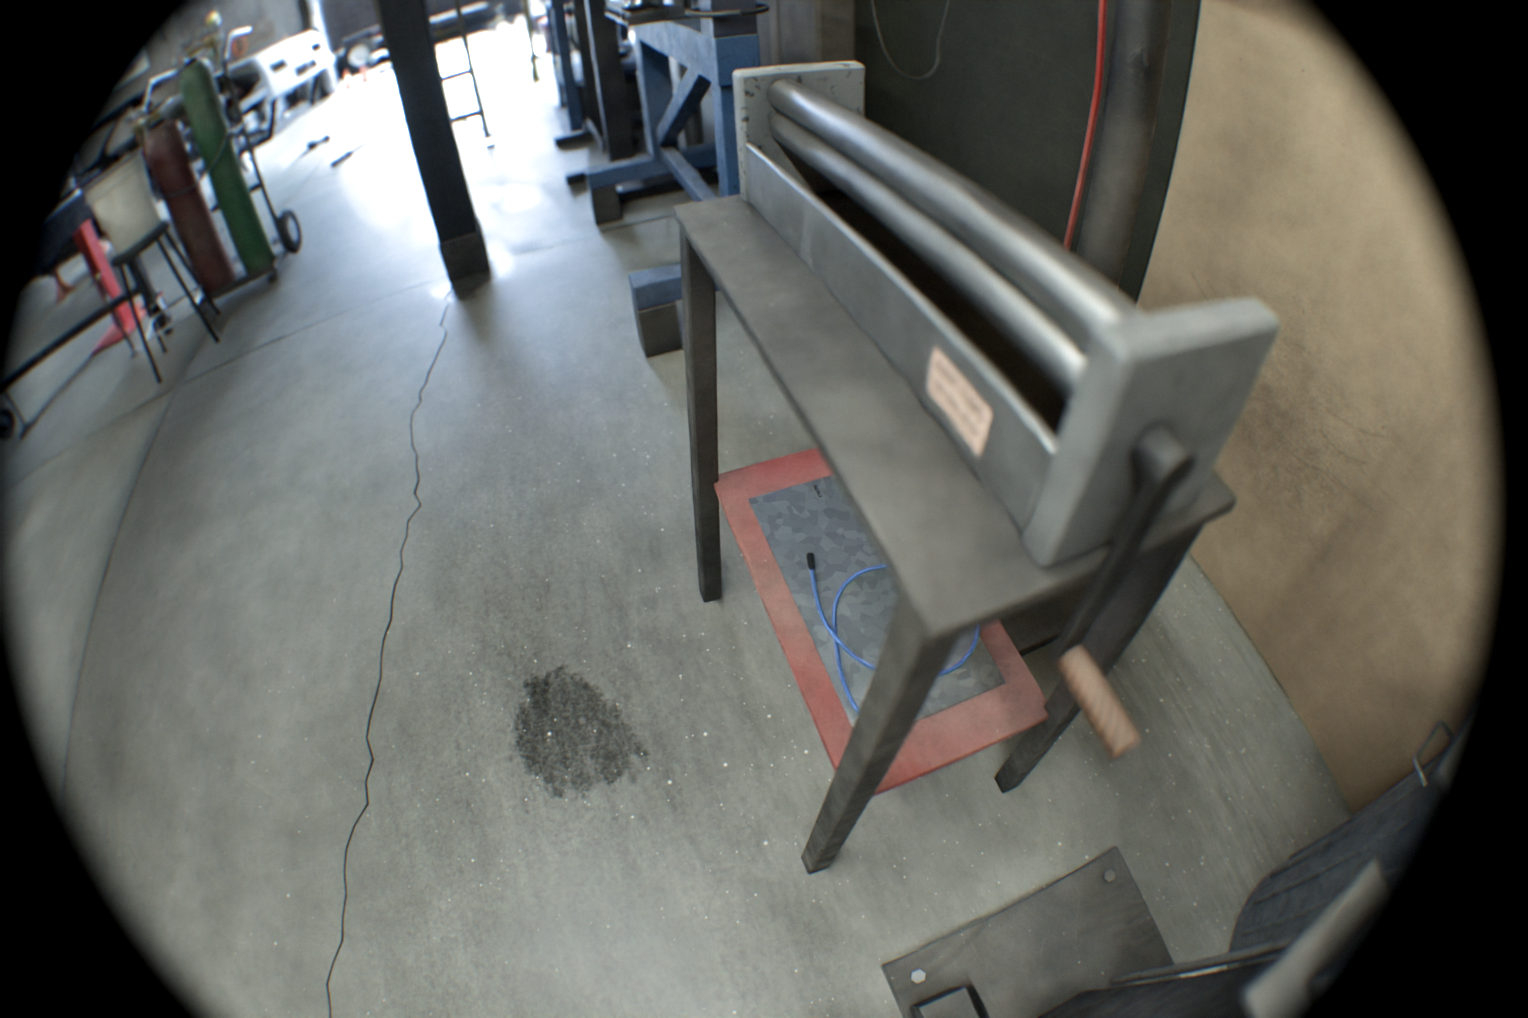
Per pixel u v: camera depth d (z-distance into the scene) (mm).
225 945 754
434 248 2420
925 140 1765
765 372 1710
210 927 771
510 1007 770
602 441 1573
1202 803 906
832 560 931
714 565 1189
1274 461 960
